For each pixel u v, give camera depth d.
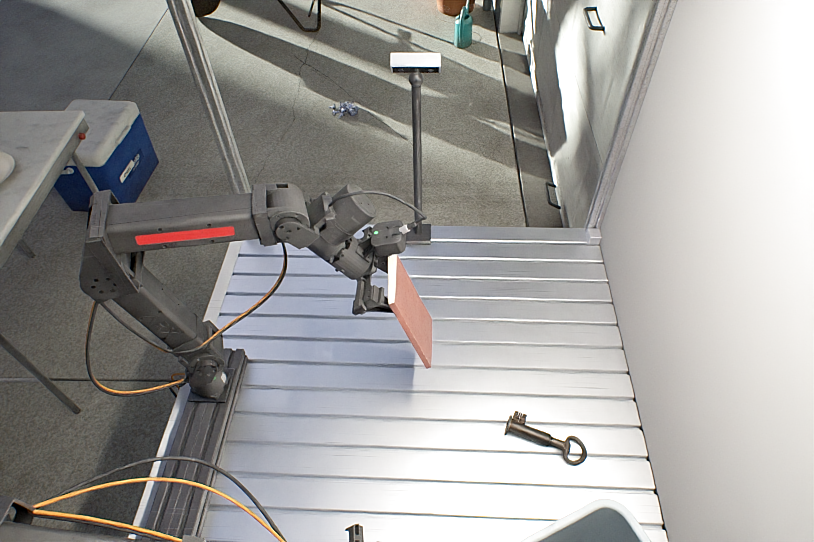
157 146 2.825
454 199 2.522
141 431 1.843
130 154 2.477
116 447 1.809
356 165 2.692
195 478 0.950
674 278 0.899
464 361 1.122
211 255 2.338
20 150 1.717
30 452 1.805
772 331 0.635
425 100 3.030
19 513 0.545
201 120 2.960
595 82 1.904
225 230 0.753
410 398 1.073
